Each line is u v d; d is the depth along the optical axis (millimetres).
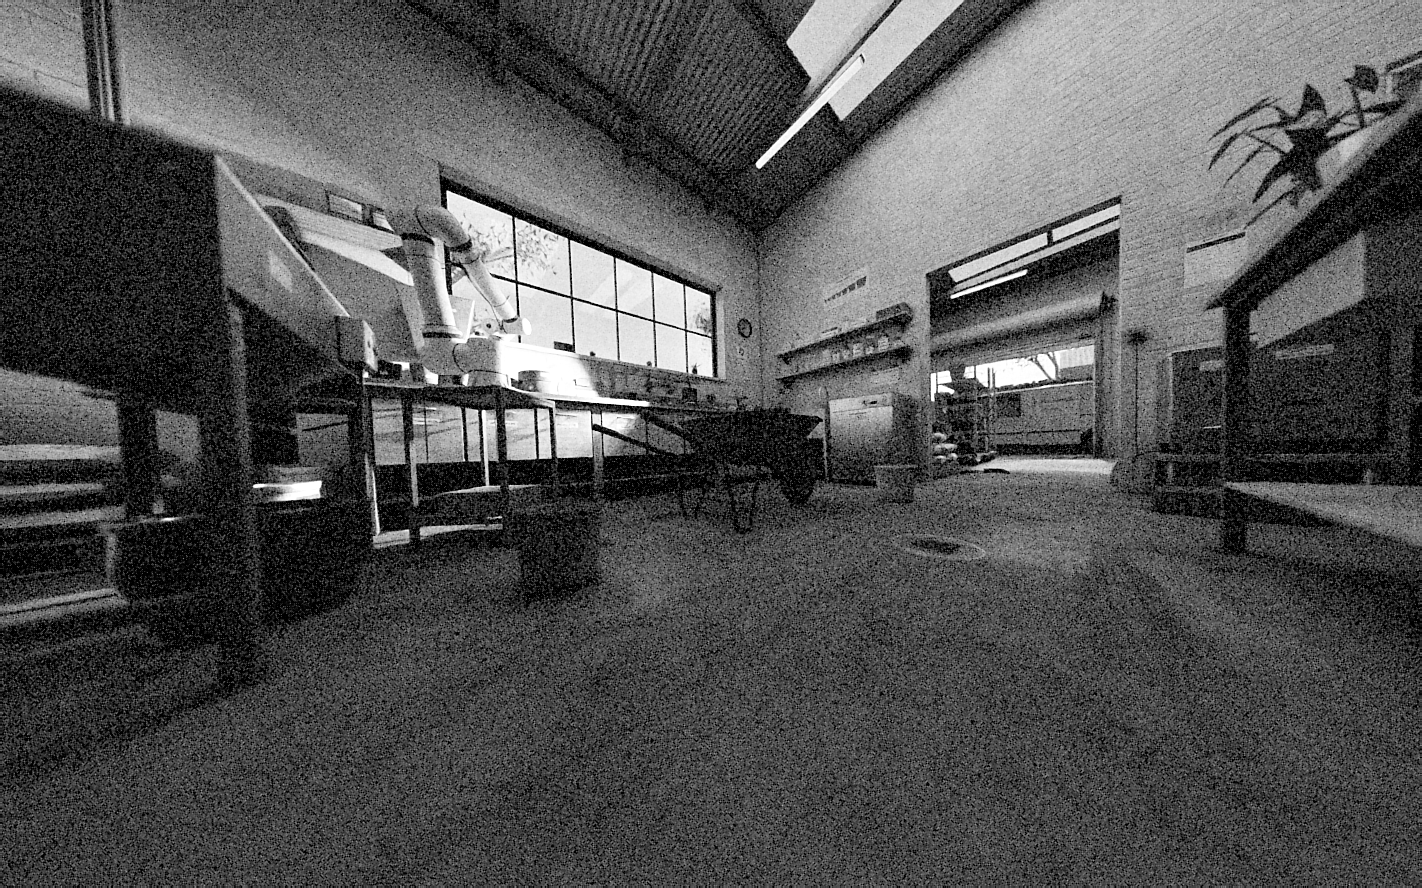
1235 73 1812
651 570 1028
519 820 334
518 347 2646
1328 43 1618
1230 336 999
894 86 2983
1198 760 372
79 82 1483
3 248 429
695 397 3866
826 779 365
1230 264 1848
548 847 310
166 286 507
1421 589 746
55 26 1448
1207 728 412
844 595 812
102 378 605
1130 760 375
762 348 4760
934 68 2862
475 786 370
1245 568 894
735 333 4421
